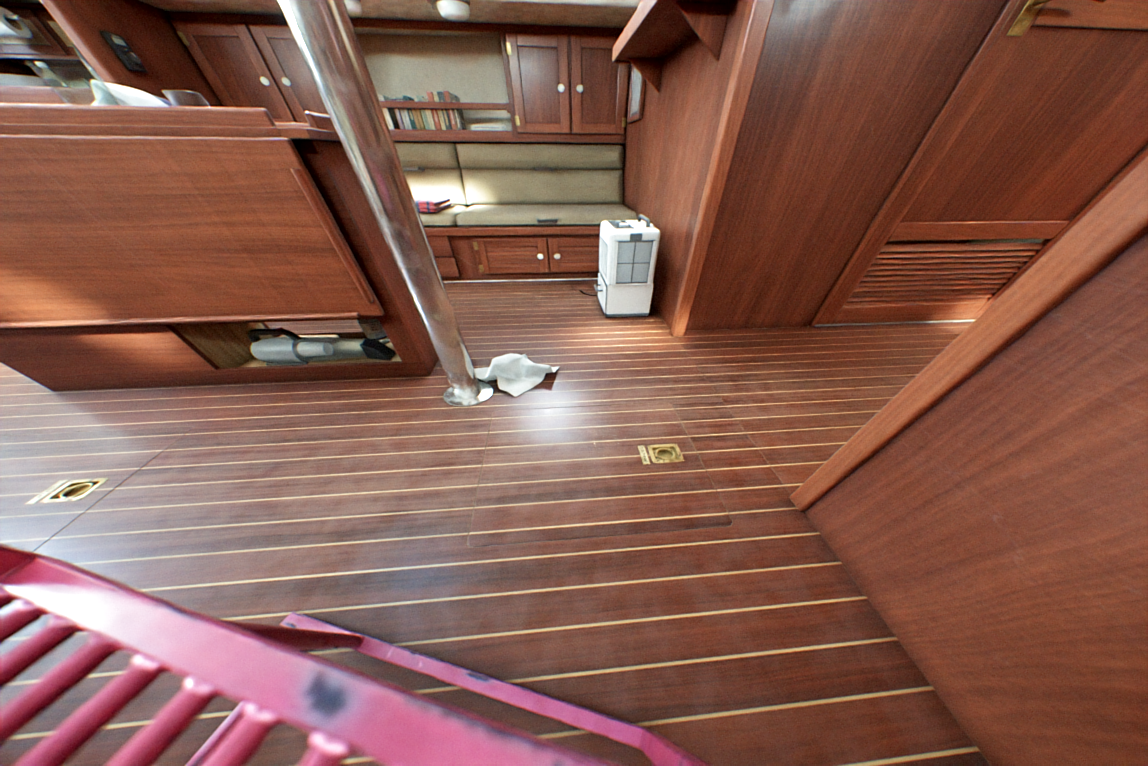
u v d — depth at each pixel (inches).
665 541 25.00
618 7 53.90
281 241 27.83
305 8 16.68
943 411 16.61
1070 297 12.22
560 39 62.25
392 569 23.18
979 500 15.44
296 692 5.47
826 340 52.89
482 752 4.86
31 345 35.46
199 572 22.94
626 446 33.21
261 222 26.65
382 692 5.43
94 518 26.29
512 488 28.91
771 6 27.68
